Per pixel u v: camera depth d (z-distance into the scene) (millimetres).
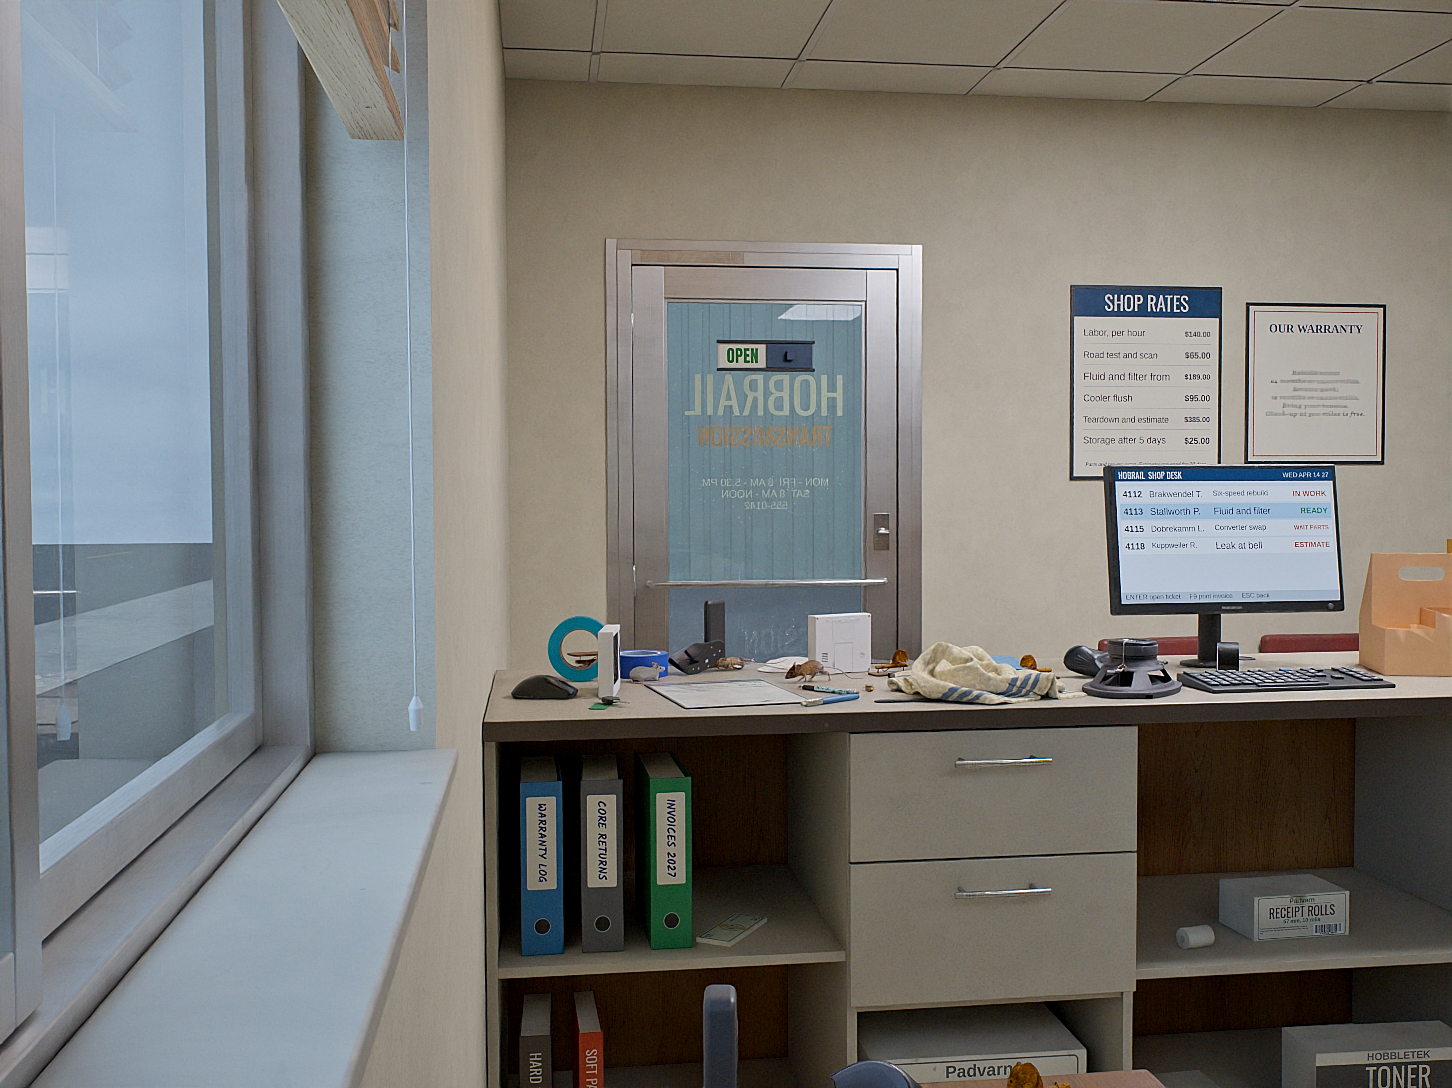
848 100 4472
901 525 4533
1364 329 4735
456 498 1654
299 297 1242
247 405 1207
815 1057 2680
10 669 579
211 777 1053
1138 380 4632
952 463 4561
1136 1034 3088
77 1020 628
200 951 728
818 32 3894
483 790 2312
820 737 2602
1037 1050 2513
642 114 4384
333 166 1277
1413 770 2925
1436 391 4786
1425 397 4781
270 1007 648
